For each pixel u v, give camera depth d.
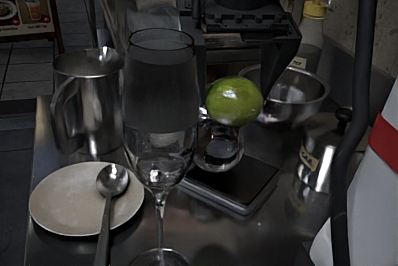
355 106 0.191
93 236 0.441
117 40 0.781
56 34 2.852
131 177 0.513
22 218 1.600
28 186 1.761
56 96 0.463
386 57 0.650
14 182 1.777
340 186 0.193
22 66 2.796
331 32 0.782
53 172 0.505
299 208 0.504
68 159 0.554
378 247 0.195
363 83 0.188
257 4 0.385
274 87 0.733
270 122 0.638
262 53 0.448
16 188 1.745
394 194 0.183
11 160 1.906
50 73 2.736
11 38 2.720
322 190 0.530
